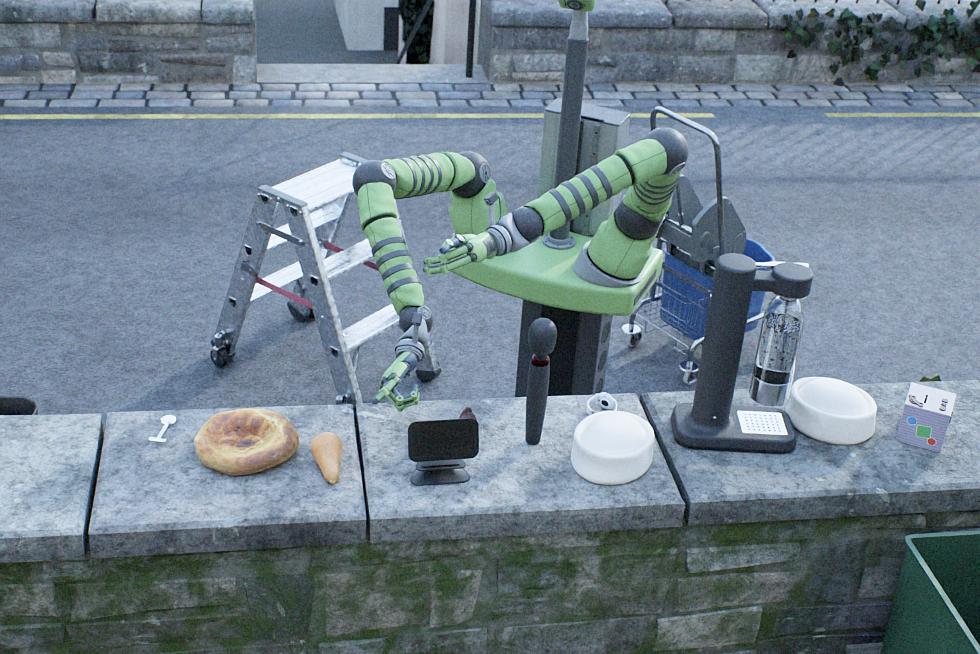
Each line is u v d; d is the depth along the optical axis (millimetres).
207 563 2703
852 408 2983
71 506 2652
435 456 2730
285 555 2724
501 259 3447
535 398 2852
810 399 3008
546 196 2807
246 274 4617
